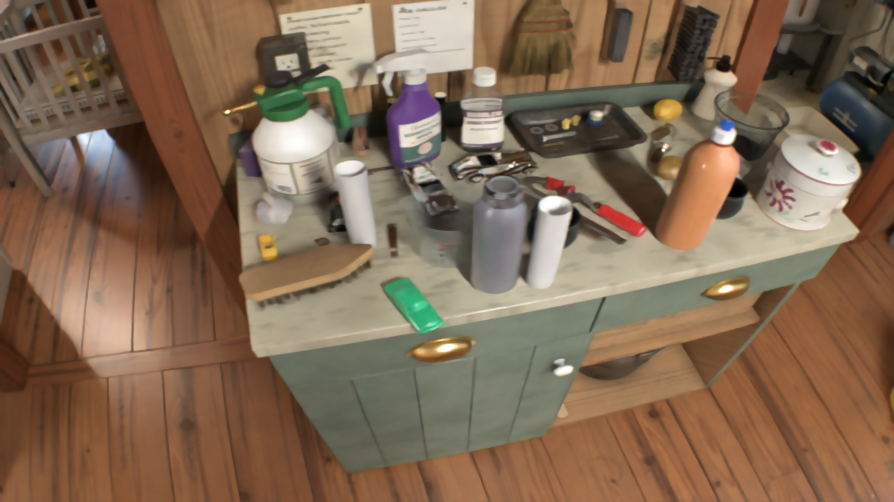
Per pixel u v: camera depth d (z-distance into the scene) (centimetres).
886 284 195.9
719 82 111.8
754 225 99.1
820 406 161.8
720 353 150.5
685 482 147.7
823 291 194.8
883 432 152.4
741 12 110.1
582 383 163.0
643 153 113.0
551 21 100.0
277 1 89.5
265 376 174.6
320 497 146.9
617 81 120.2
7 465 145.3
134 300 194.6
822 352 176.3
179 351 180.2
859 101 235.4
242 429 161.4
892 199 190.4
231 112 86.3
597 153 112.8
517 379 114.1
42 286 198.1
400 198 104.0
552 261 83.9
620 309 99.3
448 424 127.6
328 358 90.8
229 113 86.2
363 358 93.1
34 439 153.2
